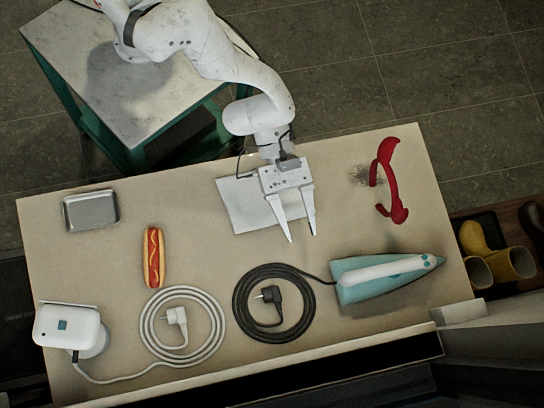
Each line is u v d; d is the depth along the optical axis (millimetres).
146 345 1440
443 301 1526
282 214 1379
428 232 1564
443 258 1503
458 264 1551
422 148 1615
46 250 1477
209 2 2658
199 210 1530
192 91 1652
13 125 2465
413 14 2725
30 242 1479
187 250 1505
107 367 1428
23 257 2287
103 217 1504
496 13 2761
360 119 2589
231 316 1477
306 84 2606
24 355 2208
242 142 2385
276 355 1465
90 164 2453
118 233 1501
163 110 1634
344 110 2593
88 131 2270
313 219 1392
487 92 2666
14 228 2372
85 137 2477
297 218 1537
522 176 2590
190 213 1526
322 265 1523
